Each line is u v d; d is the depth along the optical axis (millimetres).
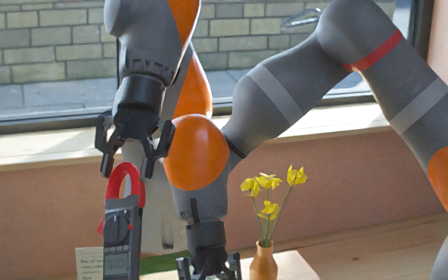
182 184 1170
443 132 1130
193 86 1480
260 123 1192
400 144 2252
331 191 2207
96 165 1854
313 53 1249
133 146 1521
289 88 1174
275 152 2067
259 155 2048
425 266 2067
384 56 1139
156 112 1035
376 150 2220
